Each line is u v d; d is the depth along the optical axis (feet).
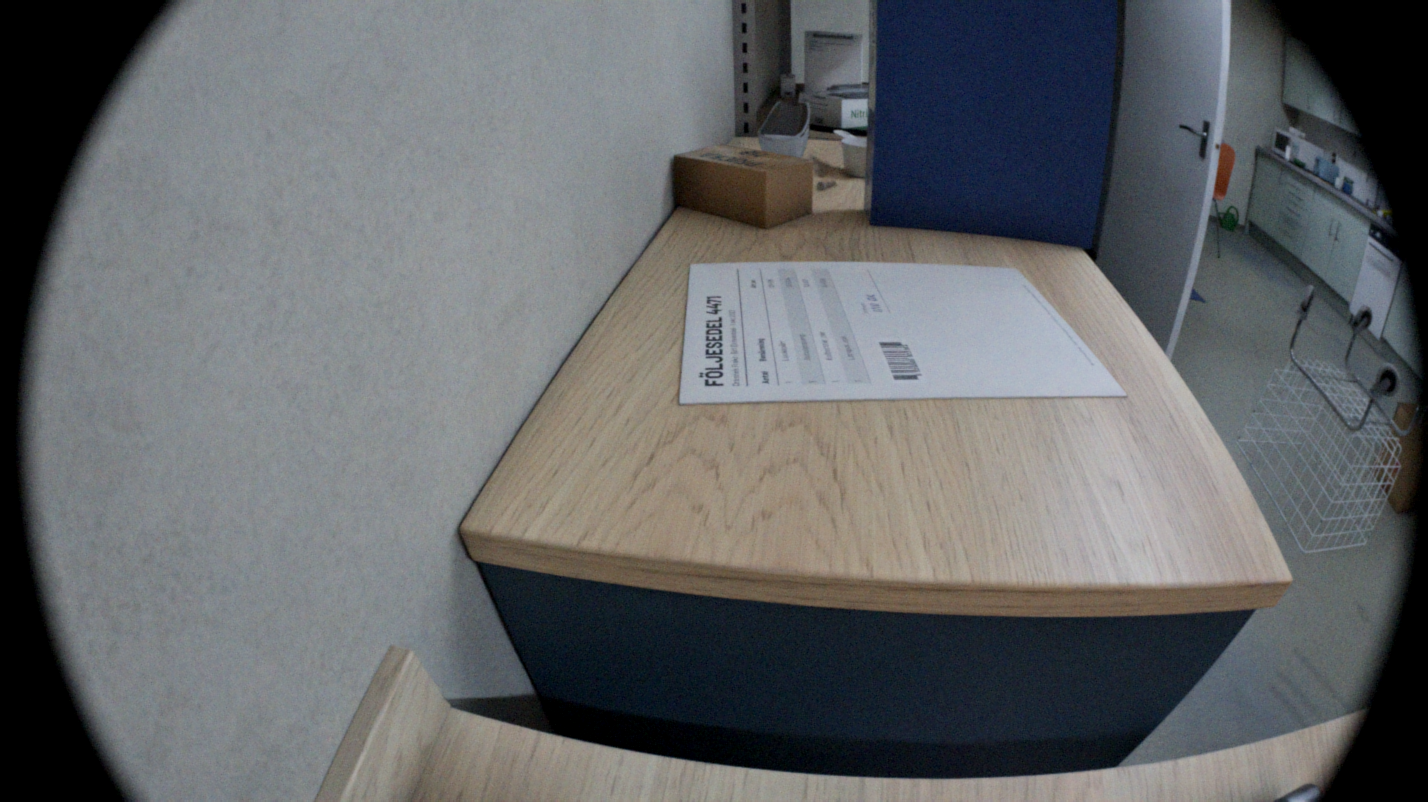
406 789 0.738
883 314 1.507
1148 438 1.105
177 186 0.380
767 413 1.201
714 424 1.178
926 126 1.813
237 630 0.506
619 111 1.564
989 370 1.301
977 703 1.083
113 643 0.326
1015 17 1.529
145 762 0.329
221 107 0.404
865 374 1.292
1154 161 6.644
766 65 4.753
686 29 2.122
